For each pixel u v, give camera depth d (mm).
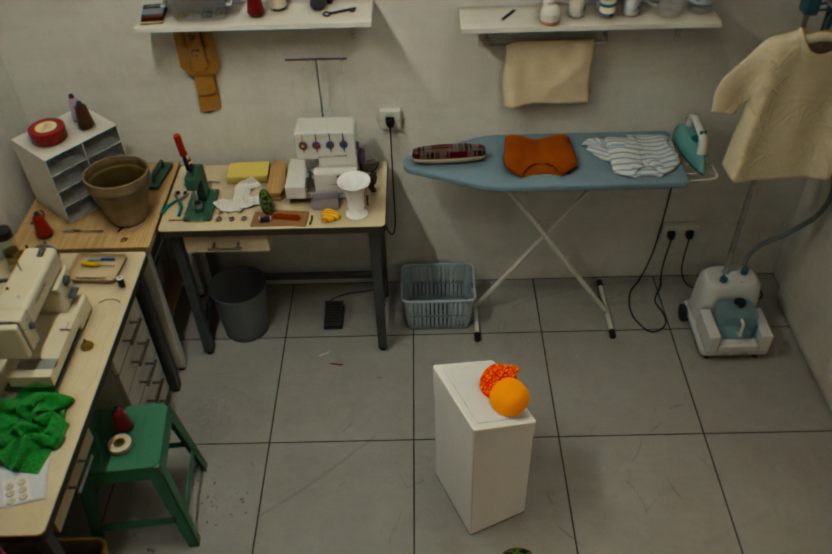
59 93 3318
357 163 3258
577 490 3156
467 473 2804
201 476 3241
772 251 3943
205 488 3200
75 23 3113
